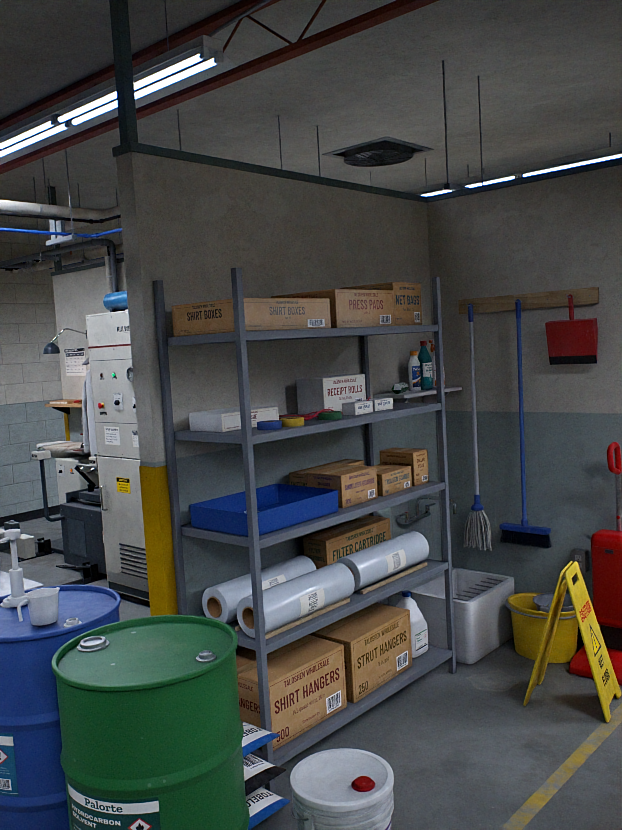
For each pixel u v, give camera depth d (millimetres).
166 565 3063
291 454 3598
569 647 3837
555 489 4059
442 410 3676
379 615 3551
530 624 3875
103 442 5180
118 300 5034
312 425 2993
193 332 2925
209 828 1876
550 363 3948
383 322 3404
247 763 2709
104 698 1788
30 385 8024
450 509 4503
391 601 4166
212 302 2837
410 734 3236
